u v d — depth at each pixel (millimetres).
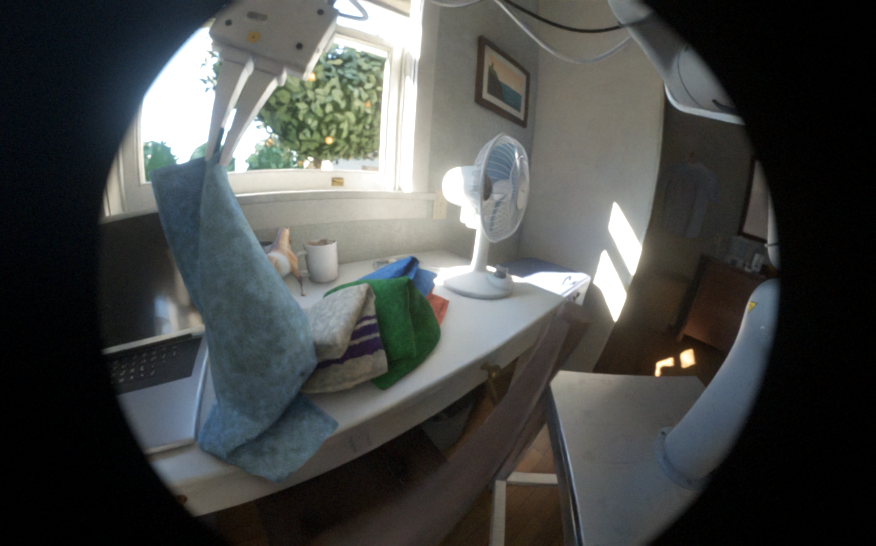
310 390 216
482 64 698
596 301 997
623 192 803
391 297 311
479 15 615
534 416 428
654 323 1668
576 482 205
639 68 565
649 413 286
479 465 56
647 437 243
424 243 862
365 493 315
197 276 161
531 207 1204
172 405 140
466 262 751
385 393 238
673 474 166
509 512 541
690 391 308
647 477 183
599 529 141
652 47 117
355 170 672
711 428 144
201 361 210
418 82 595
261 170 497
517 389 87
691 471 150
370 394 234
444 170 804
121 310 167
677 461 174
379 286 323
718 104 92
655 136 627
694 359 1199
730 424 122
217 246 134
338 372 231
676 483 156
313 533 225
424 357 297
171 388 157
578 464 229
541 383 90
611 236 889
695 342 1411
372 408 217
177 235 131
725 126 950
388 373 261
